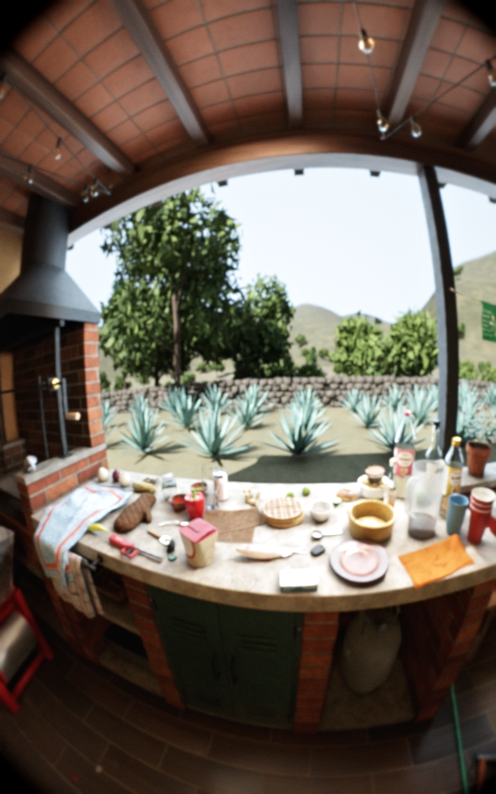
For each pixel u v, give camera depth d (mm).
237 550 788
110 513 1023
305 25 538
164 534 914
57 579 754
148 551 778
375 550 722
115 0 302
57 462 1113
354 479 3606
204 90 875
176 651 796
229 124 1145
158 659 828
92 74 584
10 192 985
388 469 3770
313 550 787
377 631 868
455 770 366
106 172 1296
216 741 731
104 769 482
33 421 1534
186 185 1333
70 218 1426
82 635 963
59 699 698
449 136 910
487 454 1050
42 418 1132
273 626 689
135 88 756
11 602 831
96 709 738
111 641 1030
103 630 1114
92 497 1045
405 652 950
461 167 905
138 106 870
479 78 477
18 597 843
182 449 5528
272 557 782
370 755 581
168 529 950
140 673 986
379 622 881
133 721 747
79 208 1414
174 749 664
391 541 772
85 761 479
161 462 4728
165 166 1258
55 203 1241
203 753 667
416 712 658
